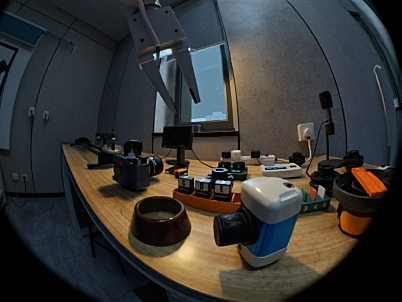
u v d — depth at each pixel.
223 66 0.958
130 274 0.236
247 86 0.625
